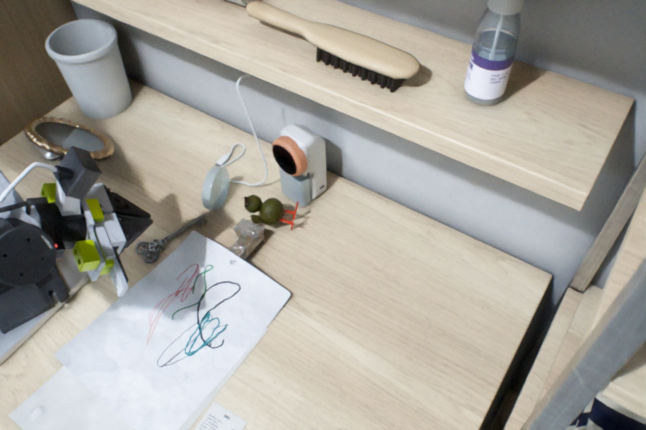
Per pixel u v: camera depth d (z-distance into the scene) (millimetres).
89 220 659
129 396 758
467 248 900
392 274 873
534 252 862
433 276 868
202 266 877
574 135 578
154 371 780
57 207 649
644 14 553
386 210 954
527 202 803
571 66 631
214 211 963
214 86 1055
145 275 883
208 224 945
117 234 682
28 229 544
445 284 859
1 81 1091
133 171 1028
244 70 696
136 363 788
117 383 770
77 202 643
